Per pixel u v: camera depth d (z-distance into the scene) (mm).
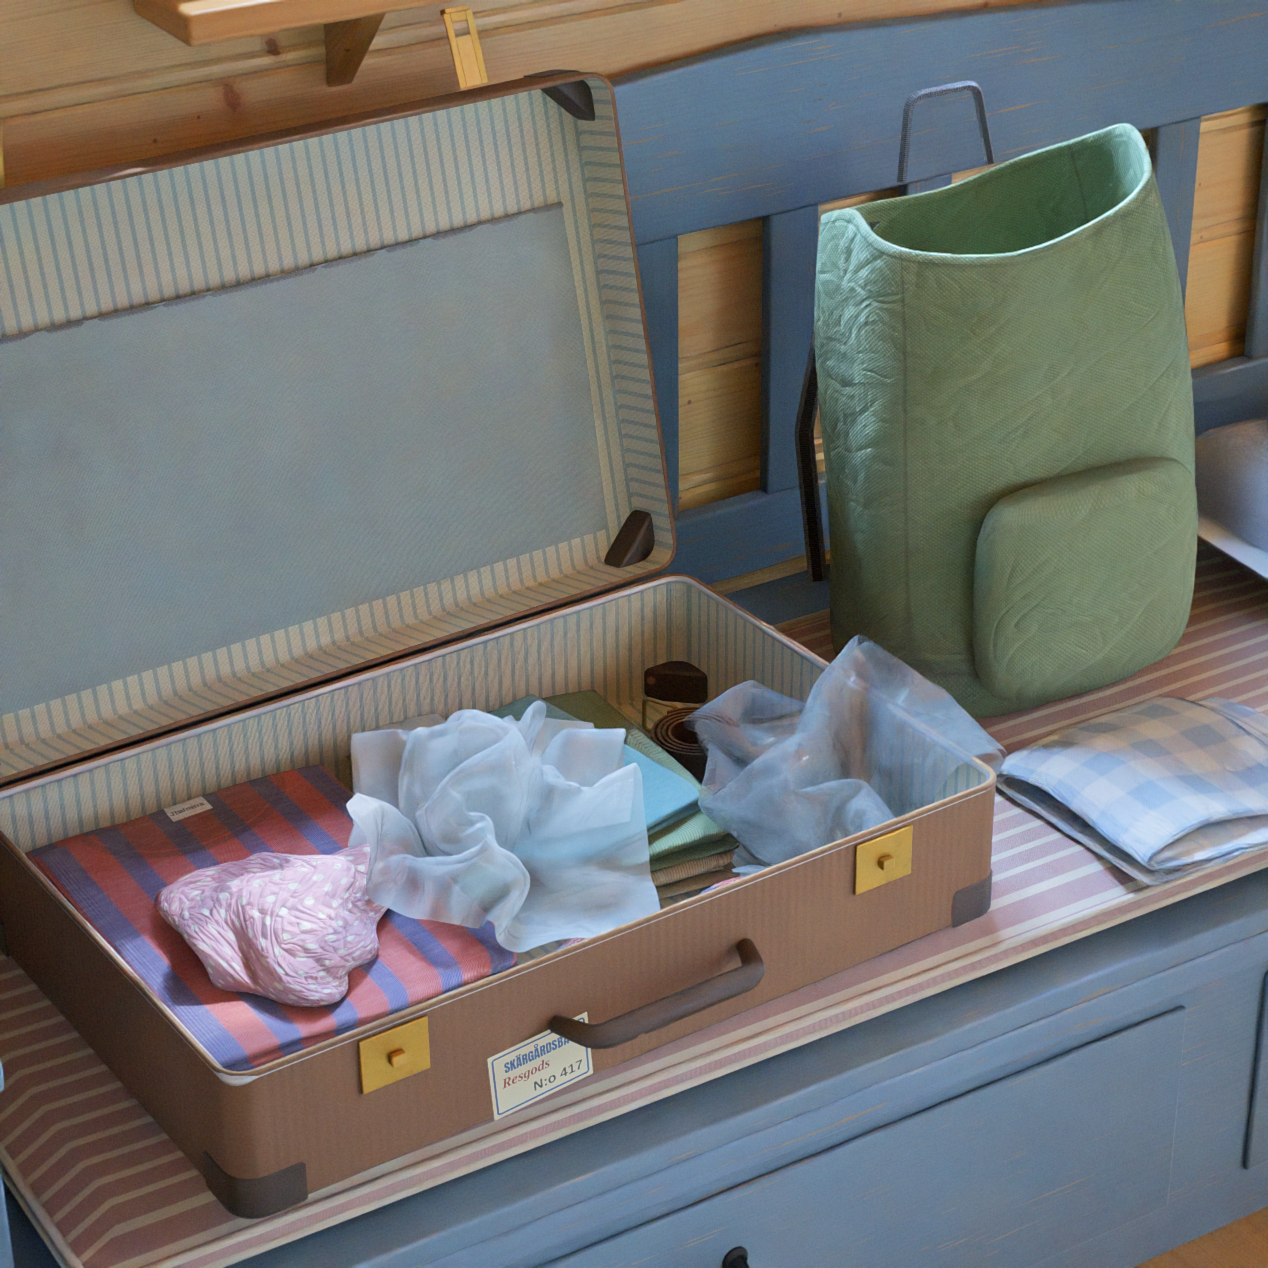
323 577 2175
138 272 2057
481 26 2255
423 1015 1780
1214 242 2771
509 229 2211
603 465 2301
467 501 2231
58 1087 1895
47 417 2029
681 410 2511
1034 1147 2158
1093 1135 2190
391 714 2177
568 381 2264
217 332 2085
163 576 2102
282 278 2106
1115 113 2586
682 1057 1941
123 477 2067
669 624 2302
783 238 2452
